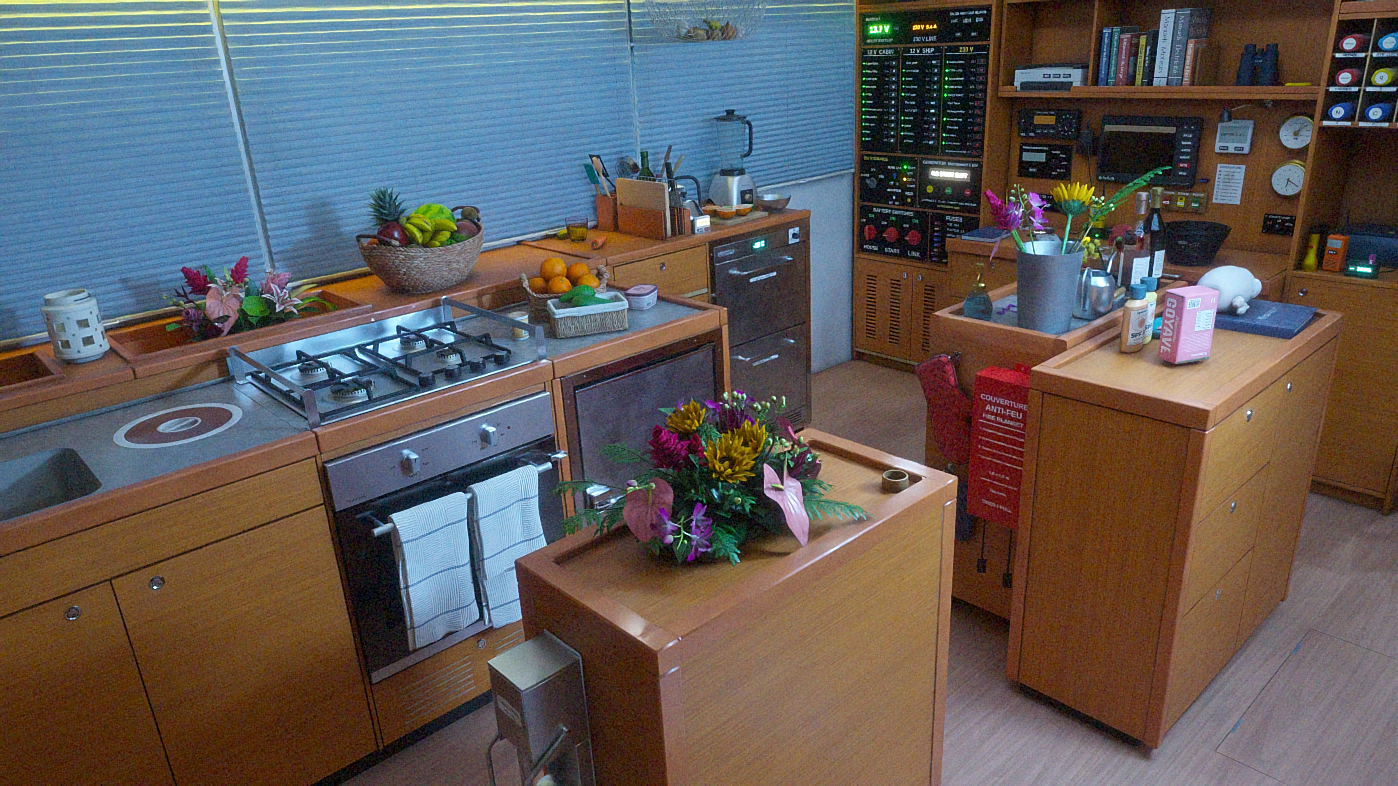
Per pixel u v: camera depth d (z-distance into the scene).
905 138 4.539
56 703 1.851
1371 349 3.220
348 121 3.028
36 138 2.496
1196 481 2.014
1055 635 2.400
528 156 3.505
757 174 4.336
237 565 2.029
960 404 2.585
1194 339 2.199
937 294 4.639
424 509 2.217
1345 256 3.269
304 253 3.034
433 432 2.254
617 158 3.777
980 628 2.836
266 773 2.190
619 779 1.471
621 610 1.373
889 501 1.644
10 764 1.821
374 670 2.298
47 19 2.451
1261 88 3.417
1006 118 4.272
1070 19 4.081
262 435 2.120
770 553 1.534
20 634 1.780
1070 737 2.389
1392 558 3.076
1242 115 3.607
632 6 3.662
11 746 1.815
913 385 4.763
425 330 2.691
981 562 2.634
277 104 2.880
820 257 4.812
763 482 1.591
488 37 3.287
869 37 4.528
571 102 3.582
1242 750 2.318
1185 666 2.273
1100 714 2.367
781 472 1.593
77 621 1.842
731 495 1.485
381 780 2.372
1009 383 2.395
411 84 3.146
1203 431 1.975
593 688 1.449
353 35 2.982
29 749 1.837
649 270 3.397
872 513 1.607
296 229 3.004
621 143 3.775
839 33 4.477
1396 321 3.145
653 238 3.531
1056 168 4.200
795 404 4.137
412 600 2.236
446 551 2.274
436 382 2.378
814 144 4.542
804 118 4.453
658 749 1.345
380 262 2.833
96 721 1.909
